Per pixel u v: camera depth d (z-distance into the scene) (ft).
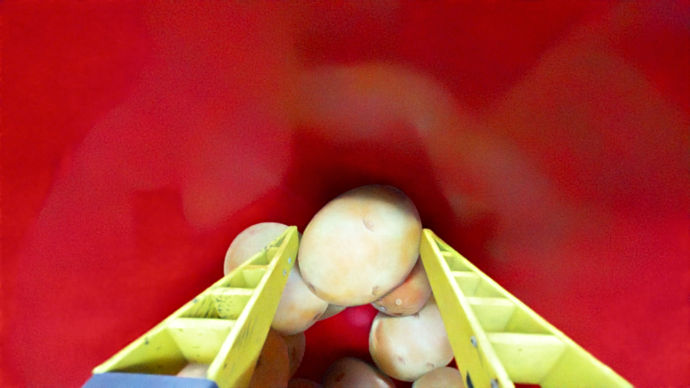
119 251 0.363
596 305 0.329
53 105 0.193
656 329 0.269
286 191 0.549
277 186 0.505
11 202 0.232
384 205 0.424
